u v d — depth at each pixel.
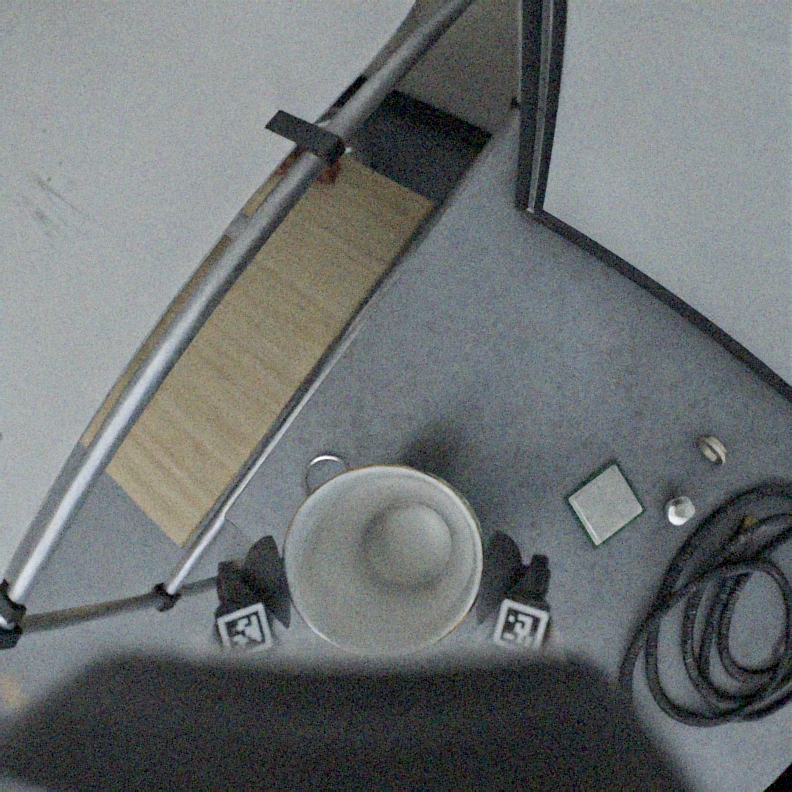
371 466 0.217
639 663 0.248
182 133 0.510
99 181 0.522
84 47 0.609
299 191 0.475
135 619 1.096
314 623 0.207
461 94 1.044
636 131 0.198
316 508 0.231
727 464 0.266
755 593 0.238
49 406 0.466
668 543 0.264
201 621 1.064
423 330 0.330
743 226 0.191
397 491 0.271
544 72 0.211
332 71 0.487
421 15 0.874
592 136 0.223
